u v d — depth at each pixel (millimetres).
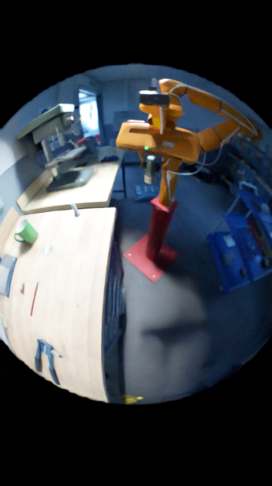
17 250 353
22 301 231
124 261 1286
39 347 133
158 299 1038
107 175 676
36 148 388
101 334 223
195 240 1440
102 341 218
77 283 301
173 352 684
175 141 193
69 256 353
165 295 1059
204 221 1643
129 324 893
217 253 1090
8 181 343
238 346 485
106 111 1563
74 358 157
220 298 972
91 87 622
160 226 781
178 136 188
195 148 186
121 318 928
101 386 92
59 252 360
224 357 459
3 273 239
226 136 224
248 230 856
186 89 95
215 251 1130
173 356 653
